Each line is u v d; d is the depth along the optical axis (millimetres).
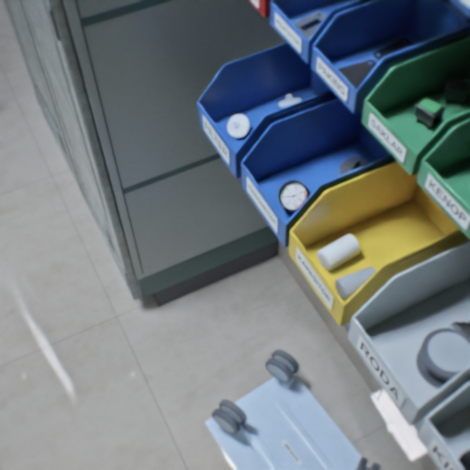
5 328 1776
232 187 1562
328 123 1094
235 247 1763
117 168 1333
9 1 1670
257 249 1832
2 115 2300
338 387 1655
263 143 1052
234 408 1474
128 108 1230
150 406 1633
